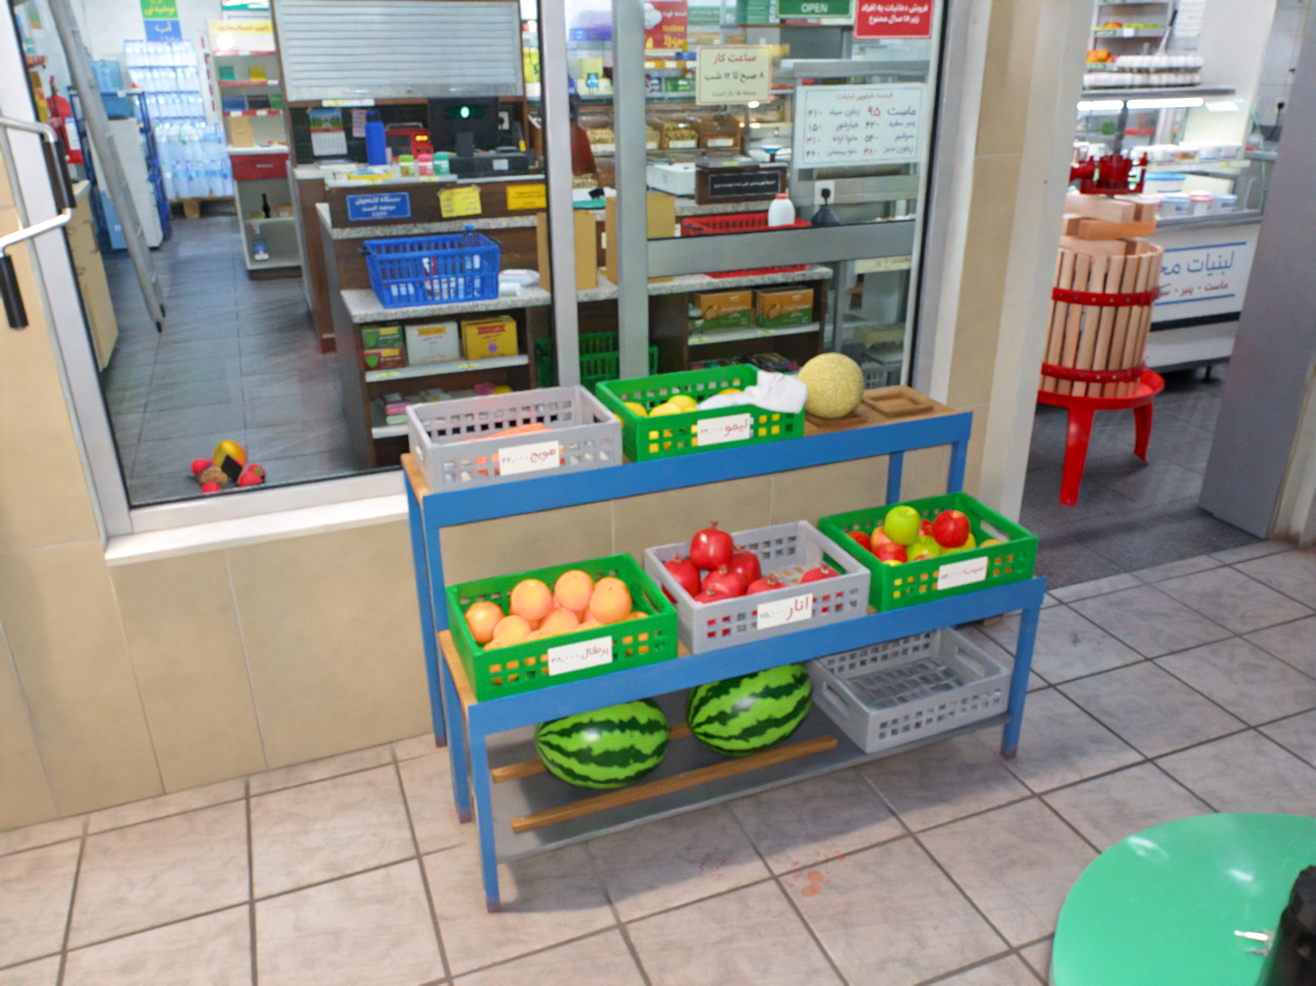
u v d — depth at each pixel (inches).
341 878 76.42
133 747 82.39
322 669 85.97
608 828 74.50
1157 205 170.34
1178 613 110.83
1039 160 90.58
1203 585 116.54
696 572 77.47
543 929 71.78
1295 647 104.44
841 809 82.82
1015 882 75.43
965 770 87.14
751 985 67.33
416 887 75.51
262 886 75.62
